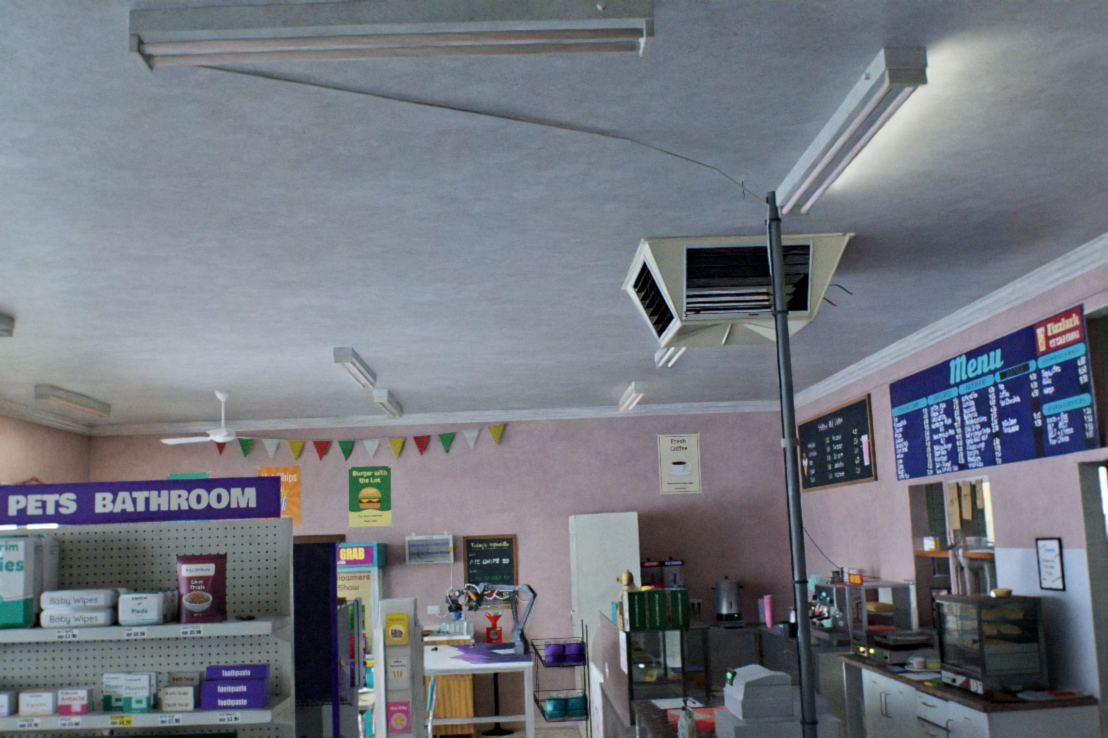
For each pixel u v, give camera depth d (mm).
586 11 2561
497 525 10715
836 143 3393
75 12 2526
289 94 3061
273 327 6298
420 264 5014
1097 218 4679
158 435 10744
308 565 4014
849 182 4064
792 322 4978
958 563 6051
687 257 4802
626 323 6628
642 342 7310
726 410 10951
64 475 10053
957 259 5334
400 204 4111
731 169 3867
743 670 4387
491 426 10834
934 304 6429
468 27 2574
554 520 10741
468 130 3396
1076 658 5479
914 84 2897
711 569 10715
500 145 3538
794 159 3786
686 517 10787
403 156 3600
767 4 2647
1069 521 5529
